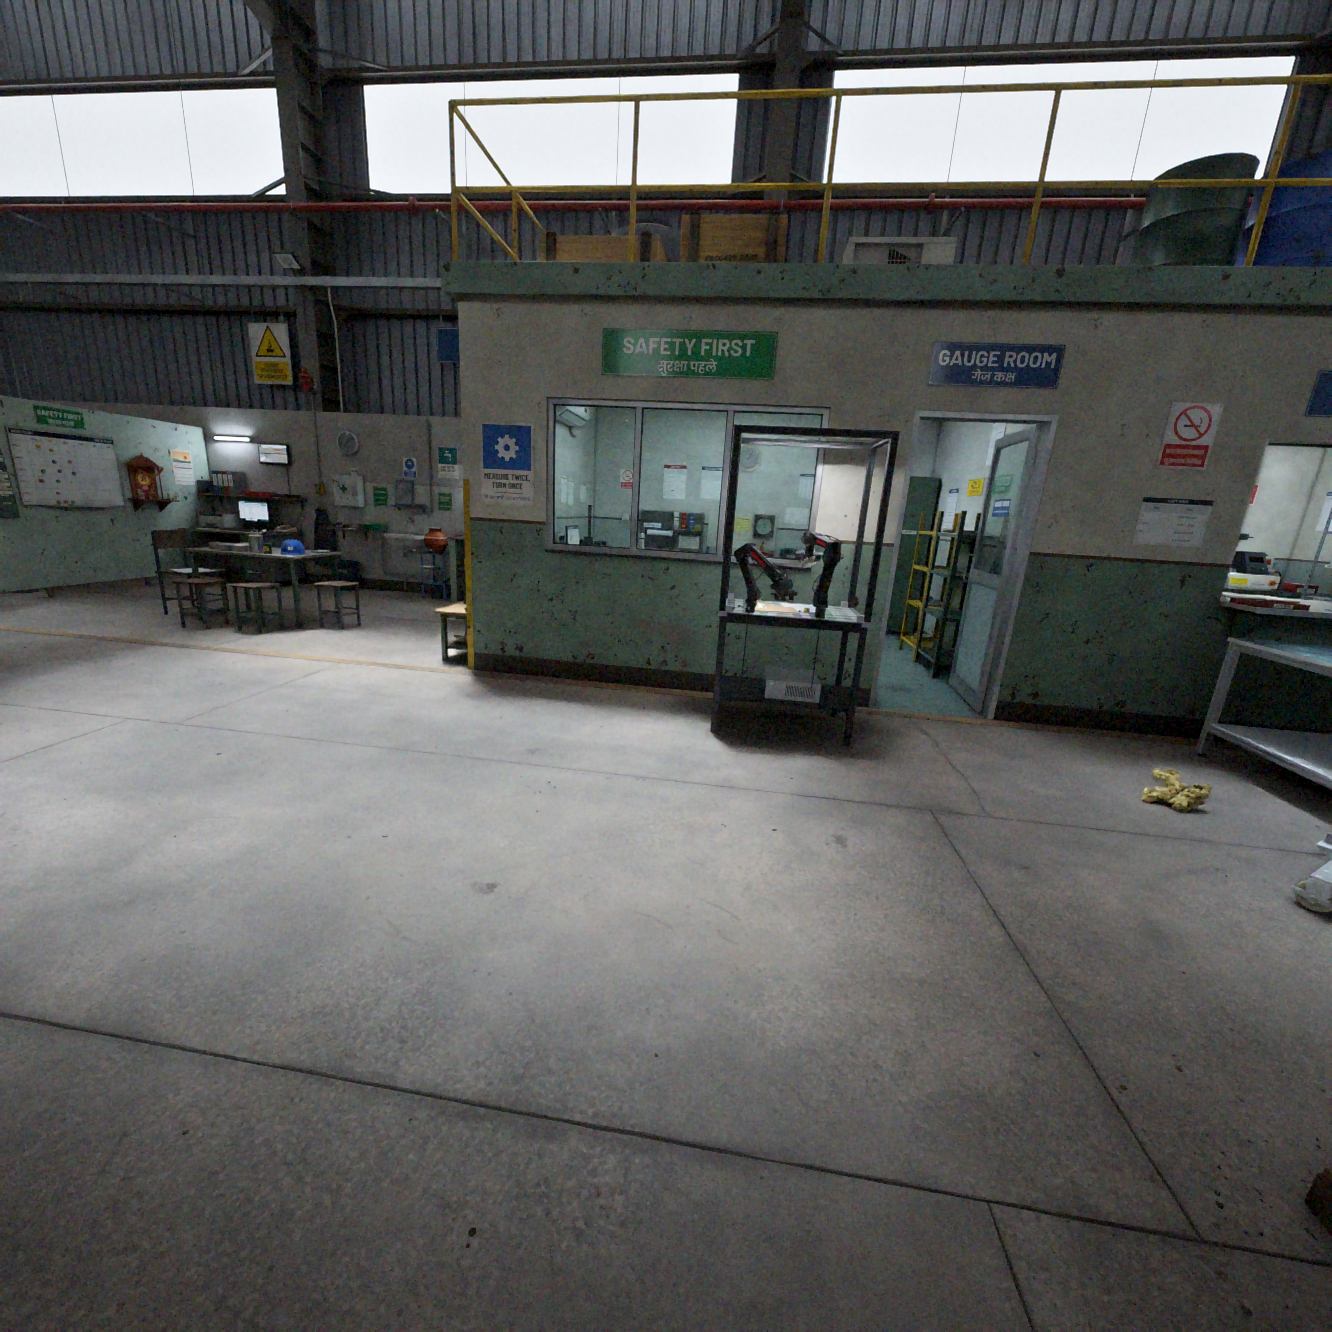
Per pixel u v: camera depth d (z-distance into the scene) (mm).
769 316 3891
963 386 3834
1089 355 3697
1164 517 3862
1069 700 4237
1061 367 3730
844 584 4253
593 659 4665
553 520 4480
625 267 3837
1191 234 3866
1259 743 3442
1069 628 4116
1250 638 3972
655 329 4002
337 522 8263
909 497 6862
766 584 4331
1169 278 3453
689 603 4446
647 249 4230
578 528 7255
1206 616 3976
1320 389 3574
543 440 4294
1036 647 4178
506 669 4792
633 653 4607
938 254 4507
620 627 4568
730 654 4500
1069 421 3802
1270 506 6792
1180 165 3855
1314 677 3978
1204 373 3637
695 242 4221
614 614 4549
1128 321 3625
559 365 4150
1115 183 3437
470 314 4147
